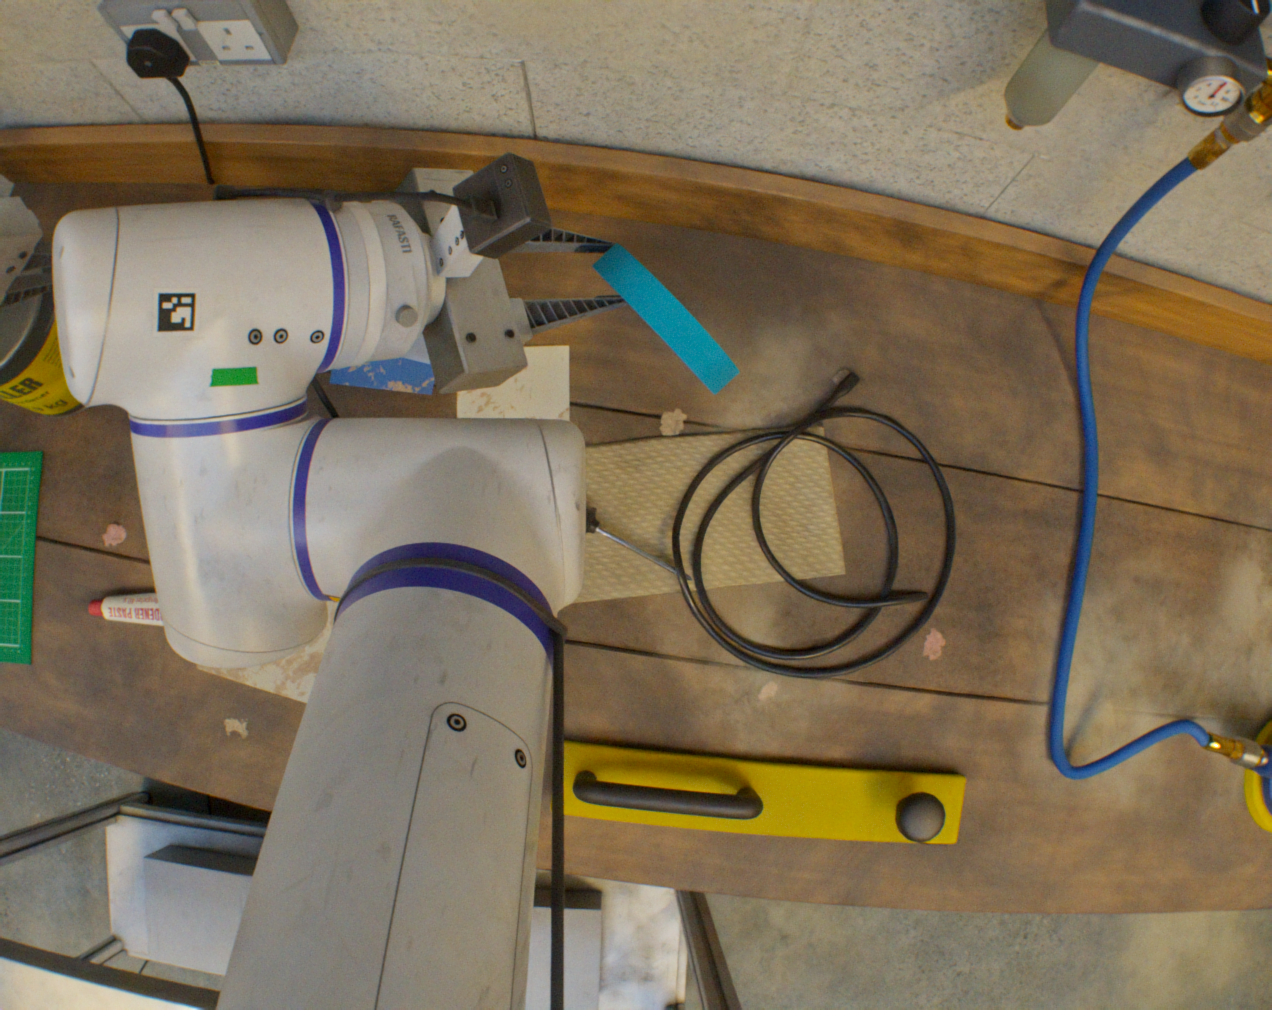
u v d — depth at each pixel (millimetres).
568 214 816
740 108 648
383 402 791
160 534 387
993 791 741
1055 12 390
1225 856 727
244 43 554
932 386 793
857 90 591
